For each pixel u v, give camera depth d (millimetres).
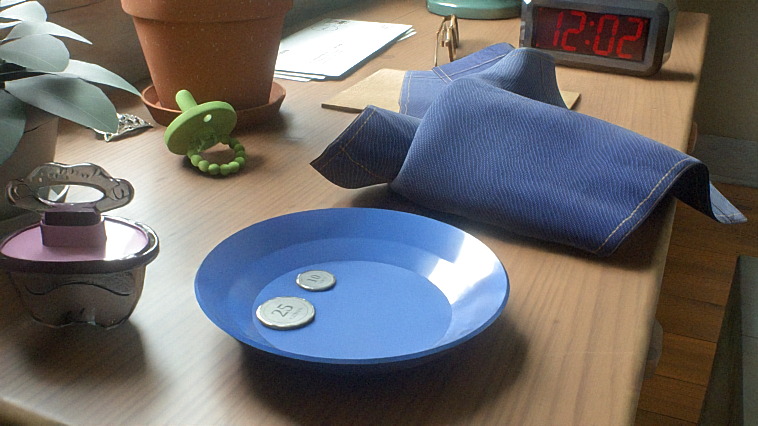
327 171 441
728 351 707
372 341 315
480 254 351
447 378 301
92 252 307
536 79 569
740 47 2503
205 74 539
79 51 630
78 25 623
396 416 280
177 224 419
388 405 285
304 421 276
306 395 289
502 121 428
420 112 588
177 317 336
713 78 2570
